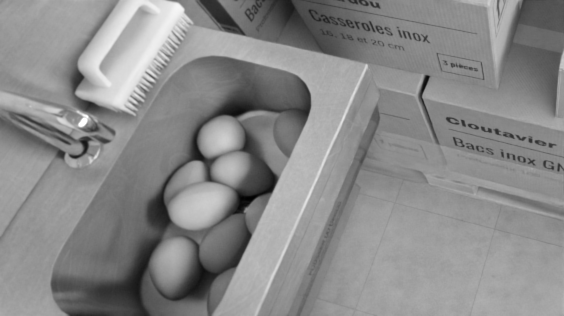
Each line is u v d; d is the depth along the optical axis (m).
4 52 0.564
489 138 1.161
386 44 1.021
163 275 0.650
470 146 1.233
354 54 1.089
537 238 1.492
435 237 1.503
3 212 0.599
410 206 1.544
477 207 1.536
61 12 0.612
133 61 0.651
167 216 0.728
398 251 1.490
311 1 0.954
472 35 0.921
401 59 1.059
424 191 1.562
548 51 1.107
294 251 0.607
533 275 1.449
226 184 0.698
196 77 0.719
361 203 1.554
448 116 1.119
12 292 0.576
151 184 0.694
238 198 0.697
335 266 1.478
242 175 0.702
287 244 0.590
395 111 1.171
